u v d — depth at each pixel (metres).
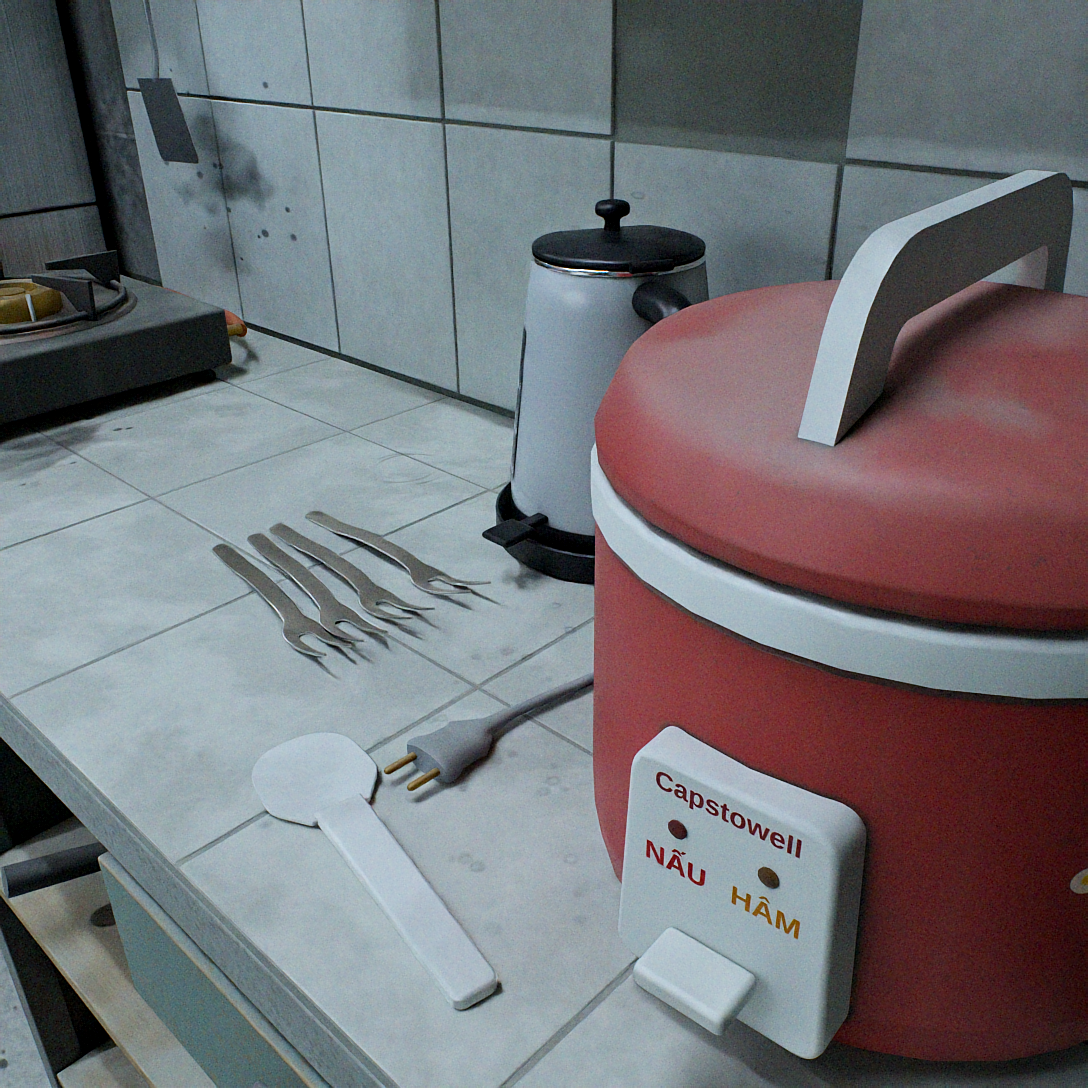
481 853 0.511
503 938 0.465
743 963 0.376
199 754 0.580
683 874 0.378
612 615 0.407
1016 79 0.615
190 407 1.067
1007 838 0.332
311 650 0.654
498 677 0.643
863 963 0.369
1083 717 0.310
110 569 0.769
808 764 0.343
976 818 0.330
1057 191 0.417
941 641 0.302
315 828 0.528
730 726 0.357
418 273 1.054
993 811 0.327
